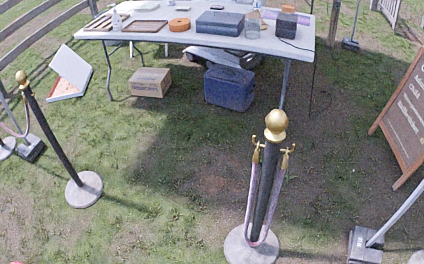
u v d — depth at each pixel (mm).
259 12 1814
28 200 1658
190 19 1861
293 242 1449
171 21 1729
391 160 1809
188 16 1907
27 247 1387
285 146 1967
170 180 1796
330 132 2047
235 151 1953
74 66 2553
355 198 1615
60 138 2112
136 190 1744
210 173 1827
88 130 2166
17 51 2826
